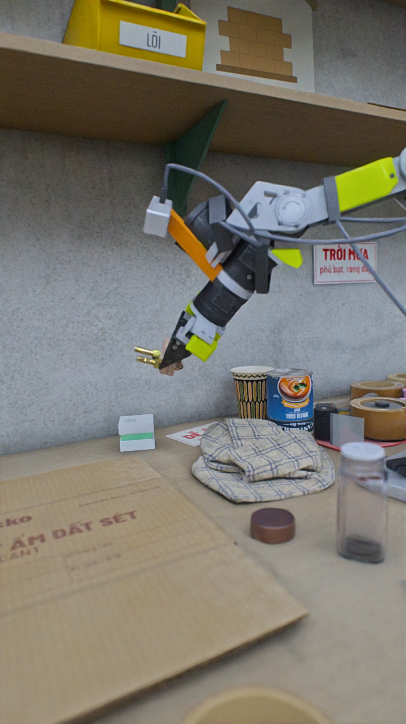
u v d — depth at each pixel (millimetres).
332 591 393
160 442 832
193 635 326
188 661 303
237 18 916
